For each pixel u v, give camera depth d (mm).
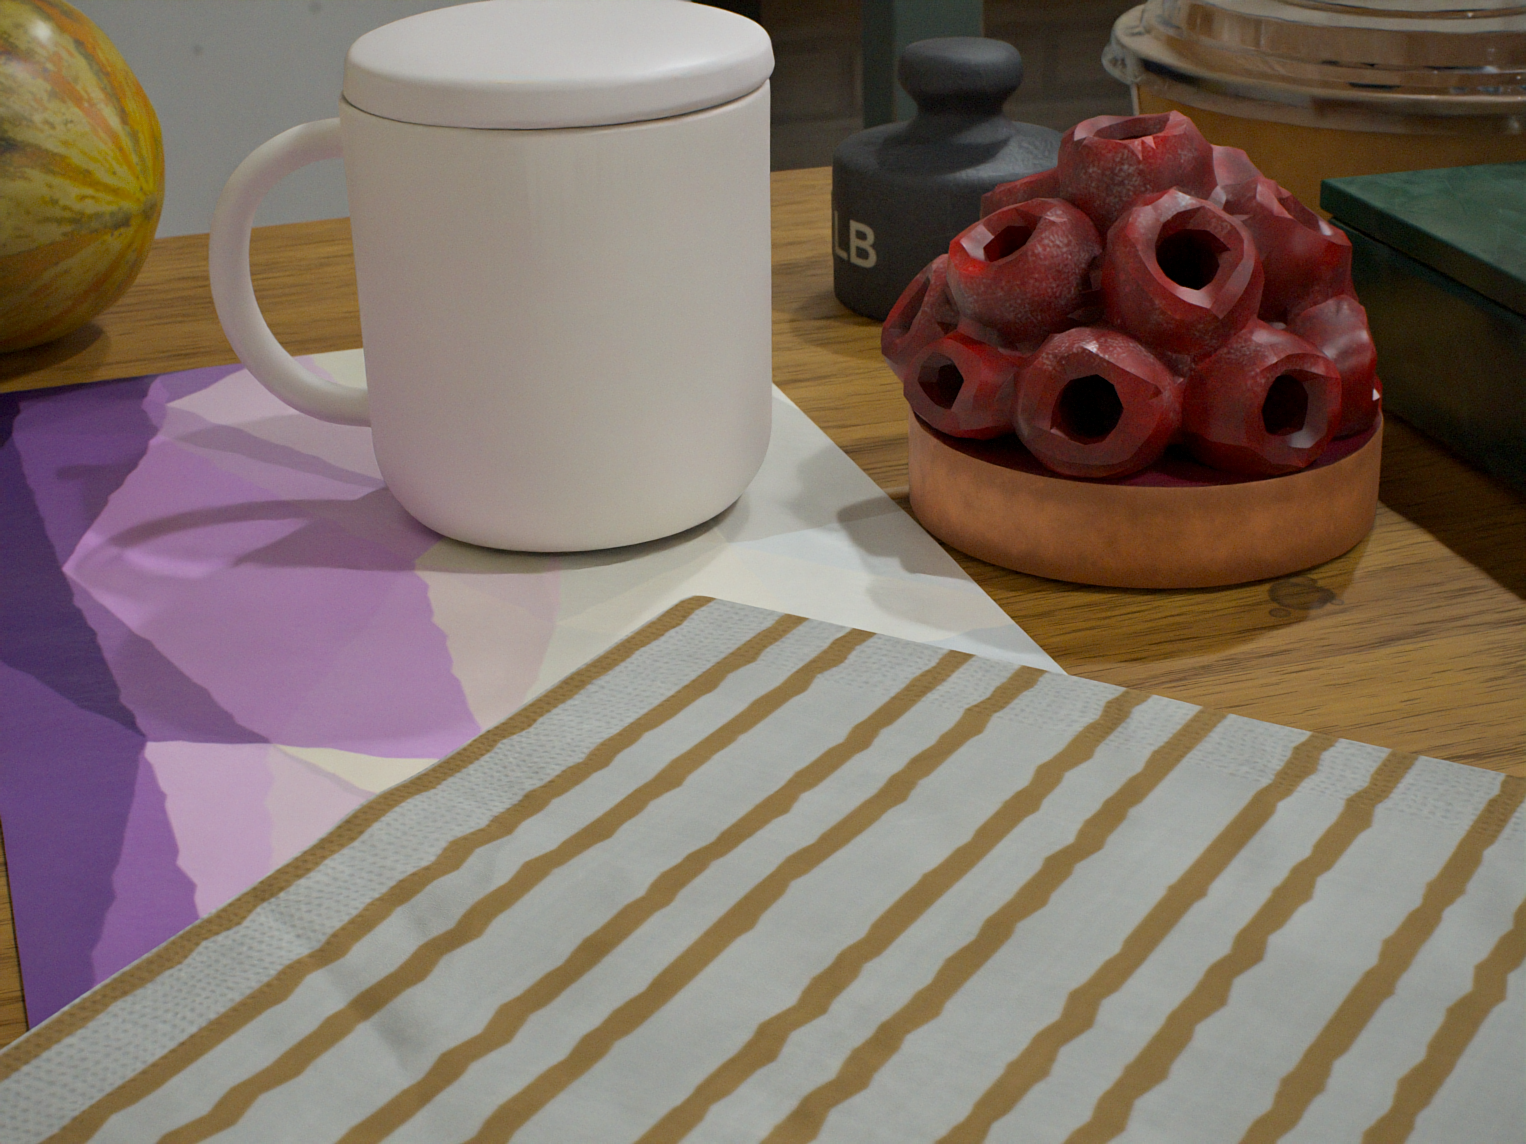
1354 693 480
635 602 523
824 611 517
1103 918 405
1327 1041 372
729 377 536
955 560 540
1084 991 386
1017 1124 356
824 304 698
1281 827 431
